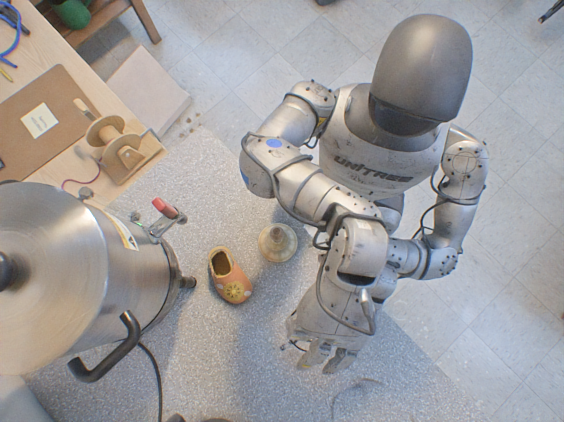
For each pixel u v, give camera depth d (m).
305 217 0.456
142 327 0.602
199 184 0.818
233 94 1.849
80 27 1.613
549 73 1.849
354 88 0.620
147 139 1.006
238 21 1.928
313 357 0.622
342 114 0.612
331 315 0.400
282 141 0.492
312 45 1.896
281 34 1.910
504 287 1.653
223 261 0.781
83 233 0.408
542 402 1.560
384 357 0.744
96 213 0.450
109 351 0.753
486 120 1.805
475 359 1.596
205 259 0.786
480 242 1.692
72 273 0.395
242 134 1.808
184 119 1.827
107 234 0.435
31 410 0.705
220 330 0.758
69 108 1.037
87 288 0.397
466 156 0.596
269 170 0.445
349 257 0.382
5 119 1.033
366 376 0.737
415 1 1.937
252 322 0.760
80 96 1.044
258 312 0.764
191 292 0.773
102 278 0.402
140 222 0.803
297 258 0.784
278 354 0.747
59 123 1.029
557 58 1.865
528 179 1.746
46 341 0.386
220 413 0.728
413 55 0.420
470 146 0.592
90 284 0.398
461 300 1.644
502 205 1.724
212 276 0.779
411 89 0.423
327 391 0.733
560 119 1.802
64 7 1.503
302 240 0.791
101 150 1.001
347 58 1.879
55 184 0.999
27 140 1.020
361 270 0.391
